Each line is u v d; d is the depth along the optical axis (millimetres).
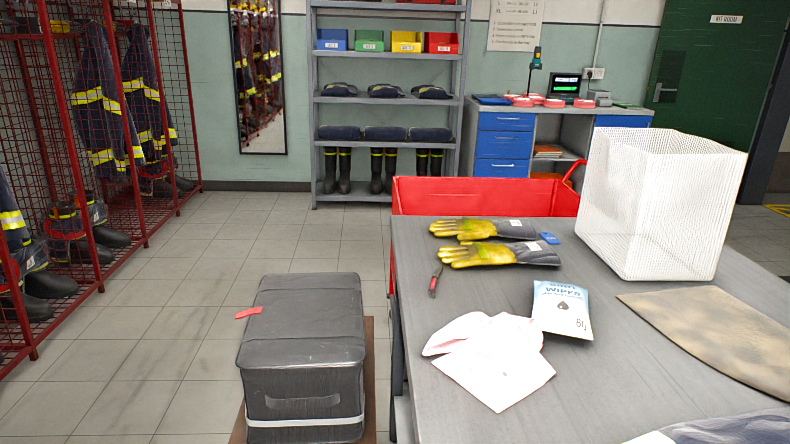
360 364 1160
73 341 2327
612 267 1224
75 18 3155
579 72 4249
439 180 2326
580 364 872
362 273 3062
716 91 4181
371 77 4181
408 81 4208
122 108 2963
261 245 3404
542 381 823
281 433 1201
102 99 3048
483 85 4250
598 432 724
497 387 806
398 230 1427
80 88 3008
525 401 780
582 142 3956
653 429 733
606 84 4298
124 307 2616
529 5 4024
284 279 1482
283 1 3935
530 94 4128
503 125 3752
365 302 2739
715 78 4141
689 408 777
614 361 883
